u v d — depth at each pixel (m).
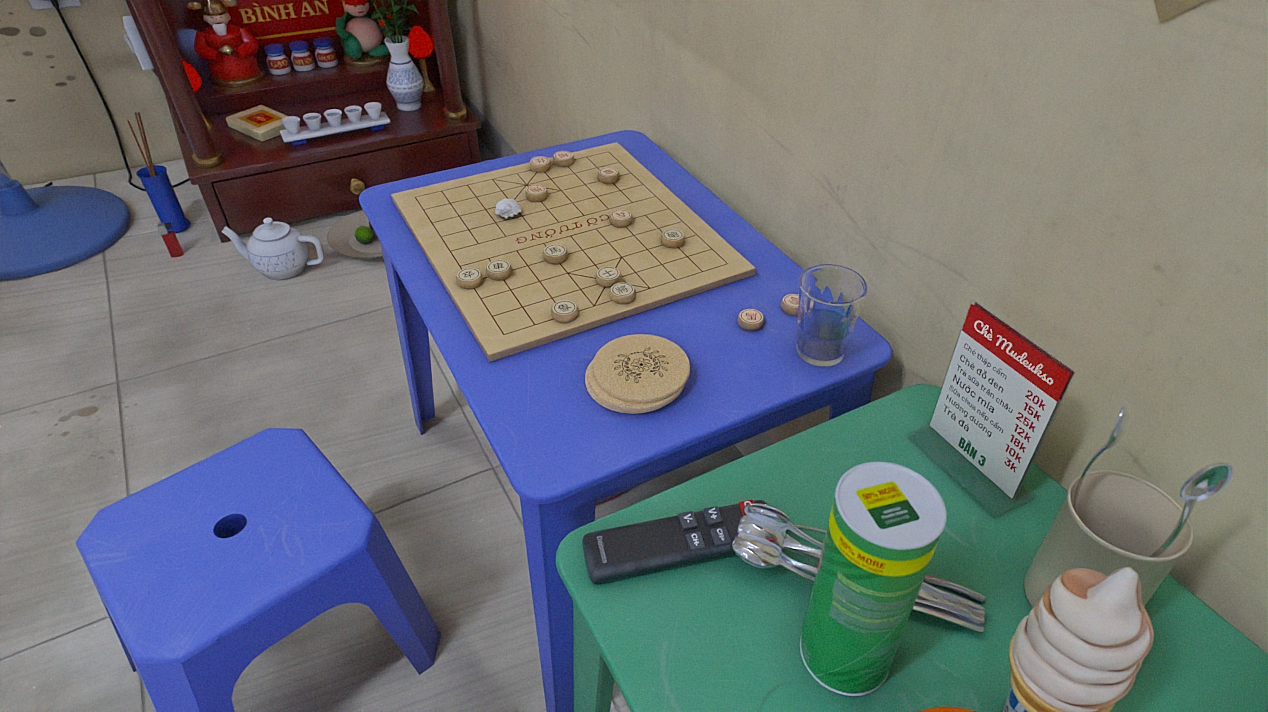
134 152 2.054
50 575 1.191
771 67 0.989
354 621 1.137
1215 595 0.689
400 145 1.898
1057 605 0.499
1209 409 0.641
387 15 1.889
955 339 0.853
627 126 1.391
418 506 1.287
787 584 0.667
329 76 2.012
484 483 1.324
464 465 1.353
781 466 0.763
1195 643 0.640
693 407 0.820
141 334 1.591
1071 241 0.699
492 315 0.908
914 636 0.635
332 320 1.635
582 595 0.655
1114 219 0.660
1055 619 0.503
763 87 1.015
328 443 1.385
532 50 1.678
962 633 0.639
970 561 0.689
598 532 0.682
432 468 1.347
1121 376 0.697
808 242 1.029
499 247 1.011
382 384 1.497
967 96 0.748
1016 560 0.691
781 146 1.019
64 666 1.090
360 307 1.669
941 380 0.891
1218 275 0.605
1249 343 0.601
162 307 1.655
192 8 1.866
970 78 0.739
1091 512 0.649
